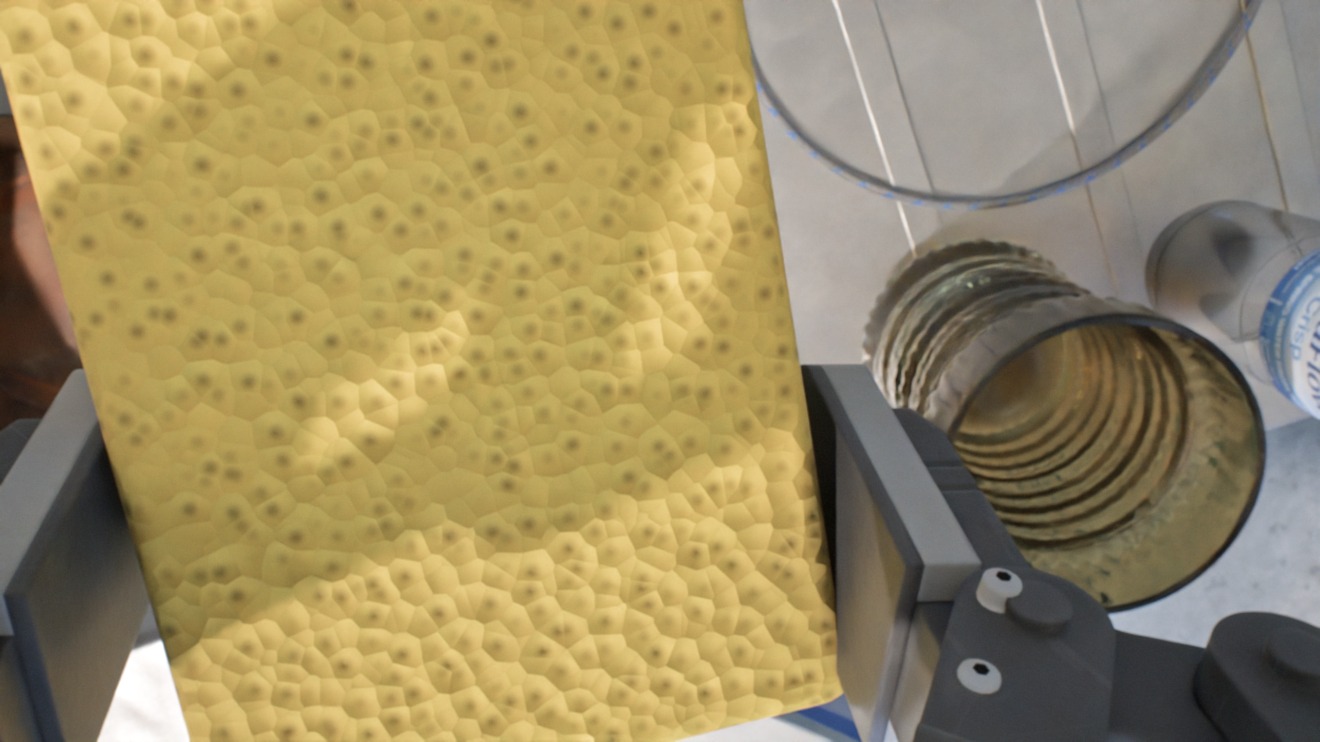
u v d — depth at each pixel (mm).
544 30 99
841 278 384
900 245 381
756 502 109
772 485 109
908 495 103
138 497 100
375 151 99
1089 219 379
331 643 105
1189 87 367
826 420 117
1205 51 364
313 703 106
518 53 99
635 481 107
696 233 104
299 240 99
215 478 101
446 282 101
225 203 97
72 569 95
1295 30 362
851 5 358
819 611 112
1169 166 374
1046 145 372
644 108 102
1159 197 377
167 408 99
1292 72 364
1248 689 83
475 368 103
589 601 108
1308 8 360
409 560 105
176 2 94
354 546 104
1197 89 362
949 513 101
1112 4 360
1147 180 375
